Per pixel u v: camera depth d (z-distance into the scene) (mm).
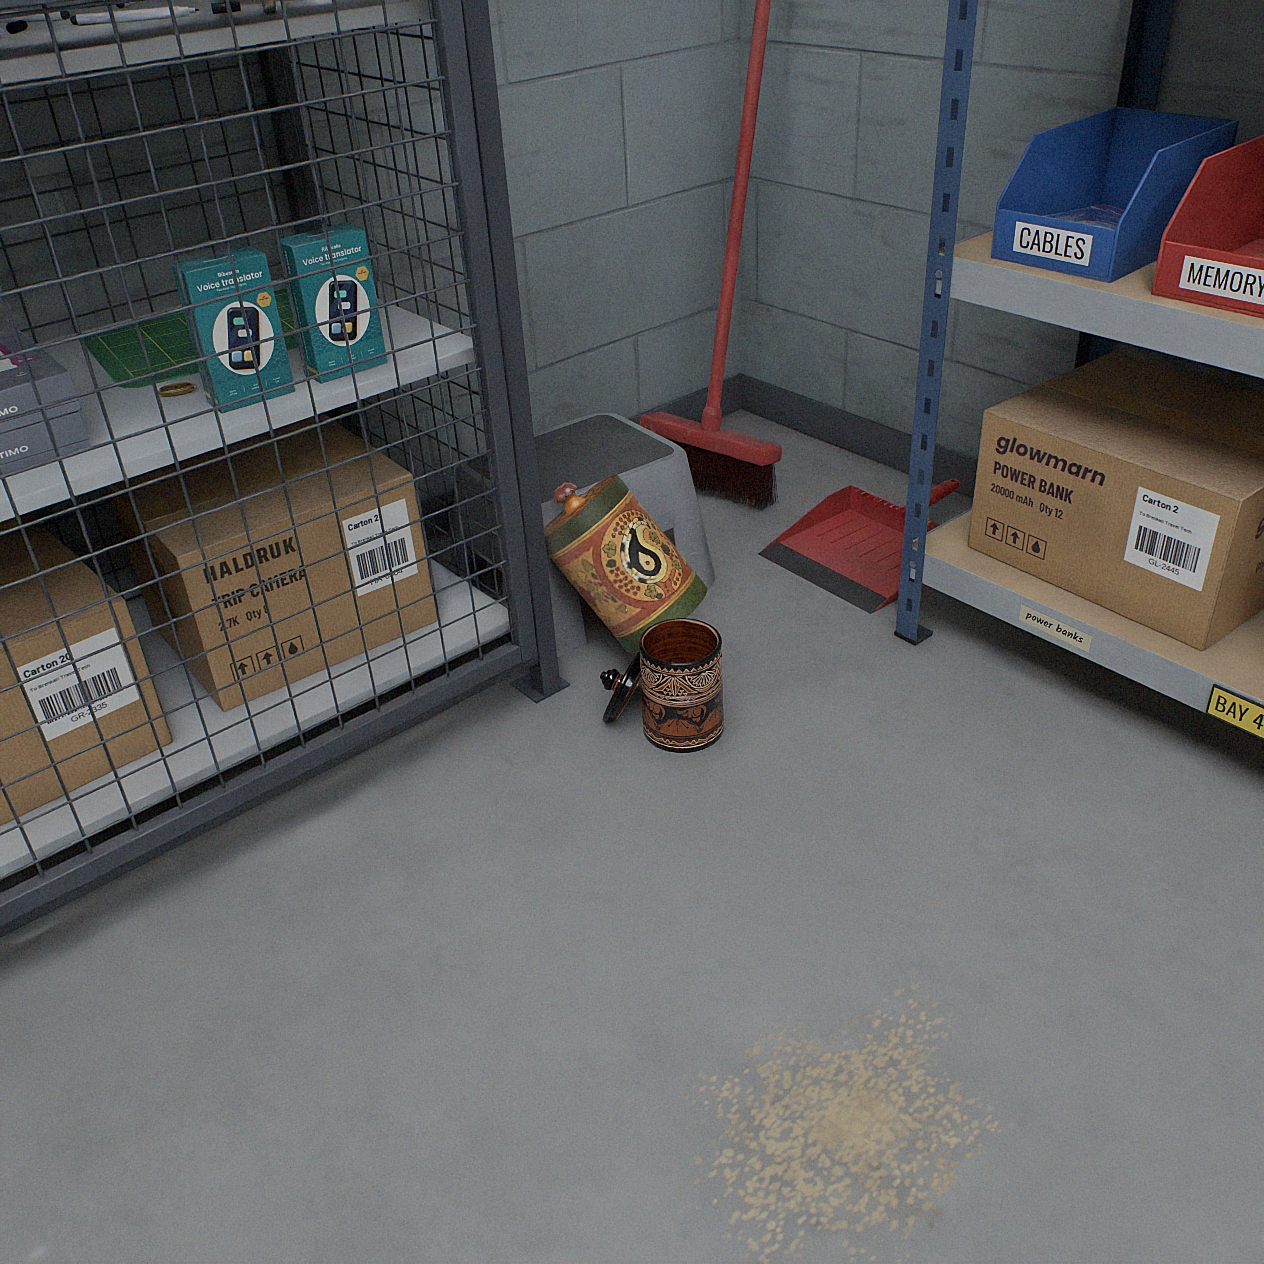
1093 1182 1029
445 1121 1113
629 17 1889
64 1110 1145
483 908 1331
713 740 1541
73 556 1392
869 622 1757
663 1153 1074
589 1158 1074
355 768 1545
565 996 1224
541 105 1849
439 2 1132
